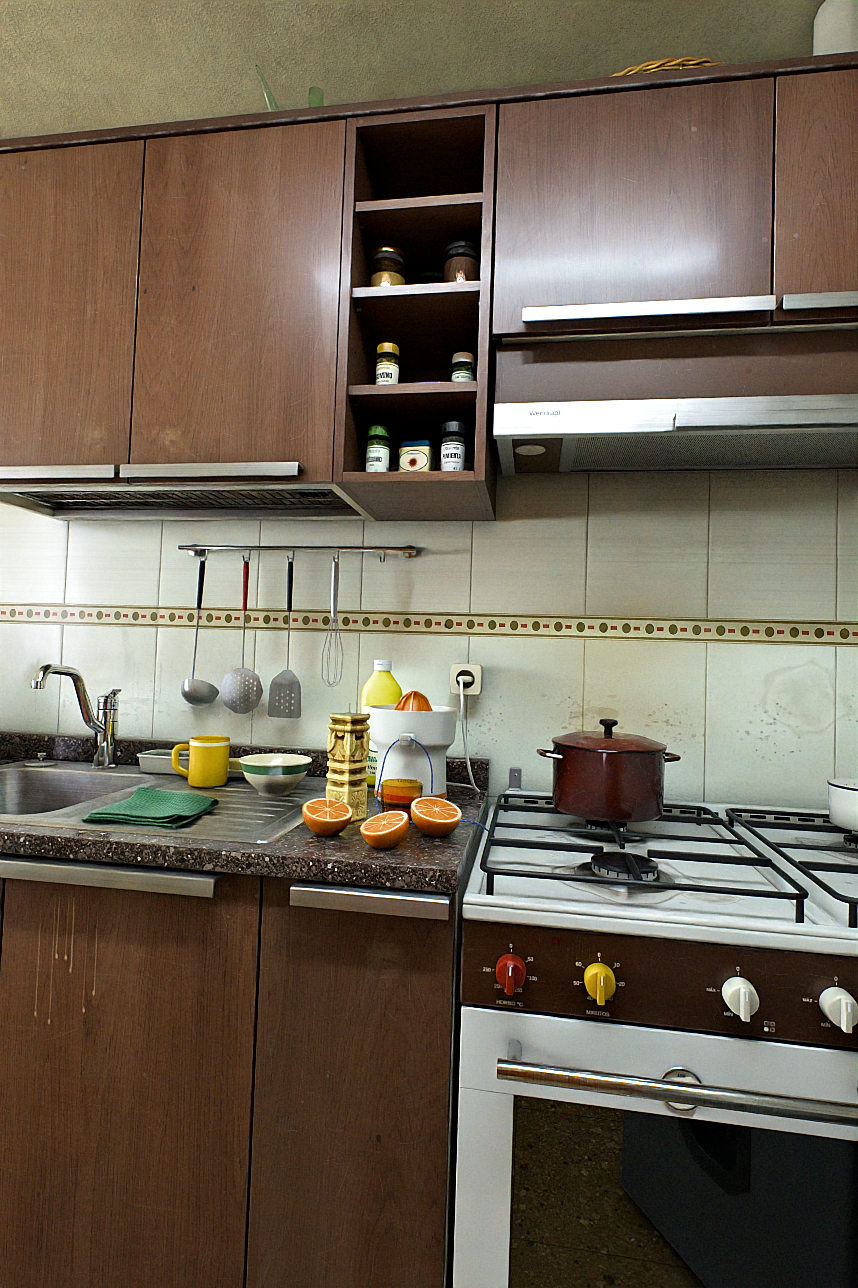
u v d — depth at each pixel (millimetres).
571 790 1179
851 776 1331
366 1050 880
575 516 1438
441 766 1216
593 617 1422
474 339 1342
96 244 1273
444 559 1480
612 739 1177
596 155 1129
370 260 1322
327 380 1188
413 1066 869
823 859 1113
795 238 1072
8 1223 951
